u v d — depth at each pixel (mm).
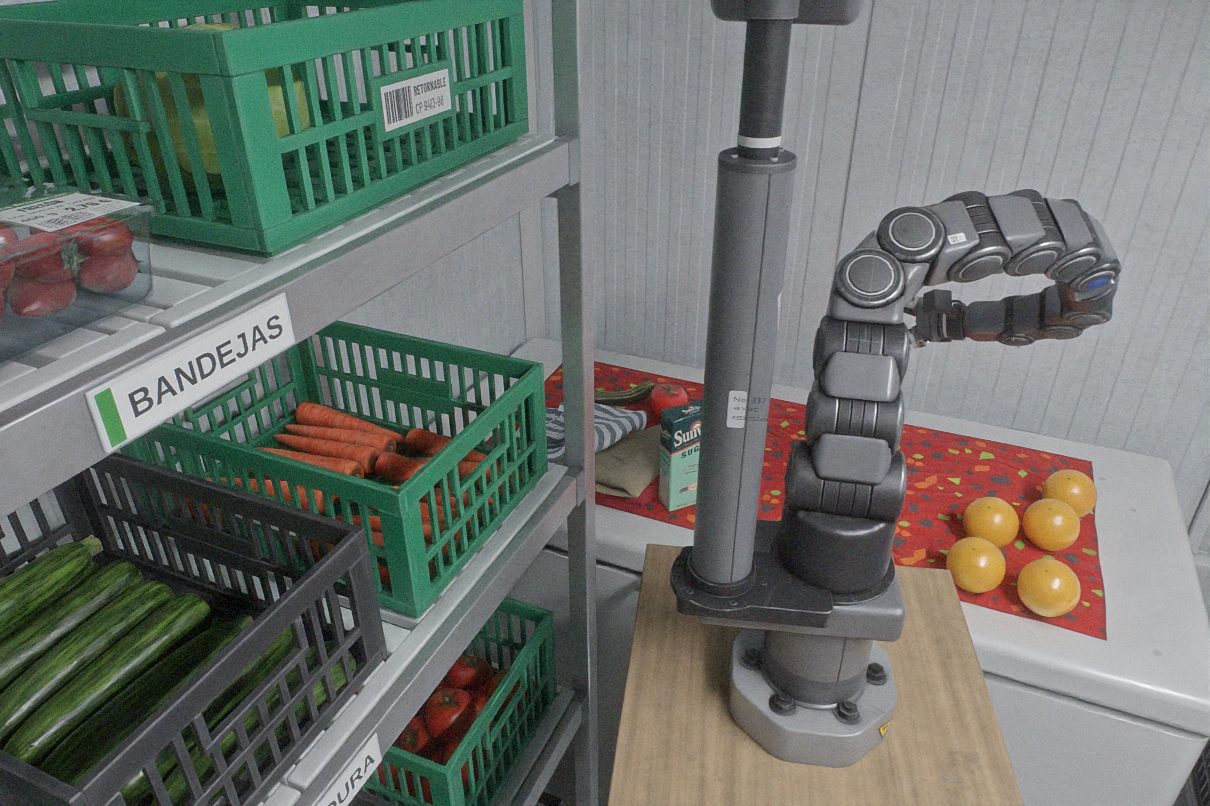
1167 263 1471
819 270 1728
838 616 732
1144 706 1090
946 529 1349
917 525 1358
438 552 910
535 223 1945
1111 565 1275
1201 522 1636
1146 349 1551
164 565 946
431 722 1182
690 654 924
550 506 1078
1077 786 1197
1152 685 1081
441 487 895
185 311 526
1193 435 1586
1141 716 1101
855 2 533
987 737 830
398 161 711
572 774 1684
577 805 1537
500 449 991
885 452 689
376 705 810
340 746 773
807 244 1715
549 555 1415
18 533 882
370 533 868
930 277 746
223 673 639
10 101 624
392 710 810
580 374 1078
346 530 770
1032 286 1578
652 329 1954
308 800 723
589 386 1100
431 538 964
